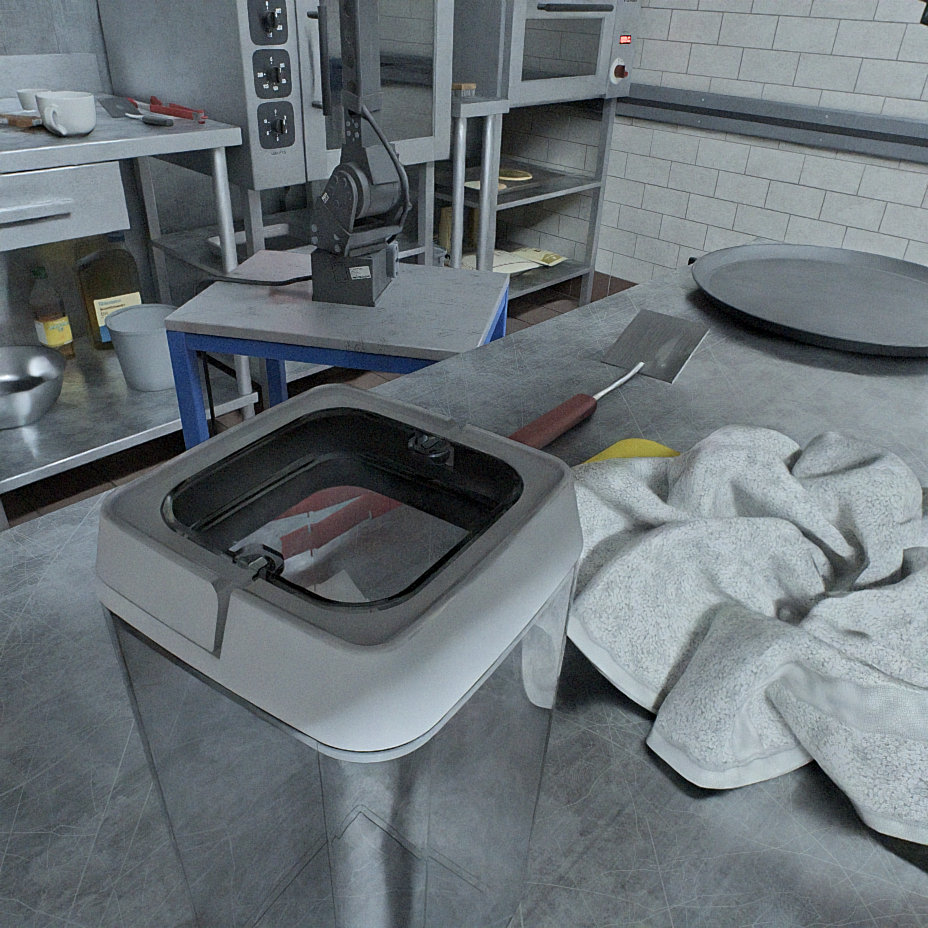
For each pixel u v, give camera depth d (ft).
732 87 9.039
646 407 2.288
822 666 1.146
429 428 0.766
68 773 1.189
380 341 3.183
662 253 10.419
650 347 2.541
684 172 9.806
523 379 2.419
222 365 9.289
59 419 6.735
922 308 3.046
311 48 6.373
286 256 4.086
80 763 1.205
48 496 6.894
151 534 0.608
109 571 0.621
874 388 2.453
